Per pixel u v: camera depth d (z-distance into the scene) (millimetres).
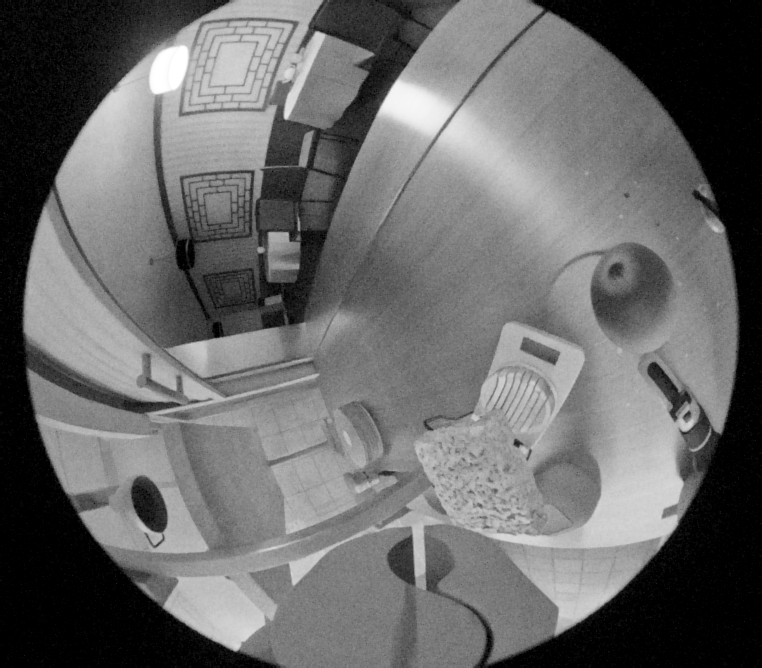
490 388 183
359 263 409
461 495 90
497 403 181
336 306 545
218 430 256
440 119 175
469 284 219
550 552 555
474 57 87
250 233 3481
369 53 483
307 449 742
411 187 256
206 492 123
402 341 341
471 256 209
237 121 1482
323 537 130
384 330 380
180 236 2530
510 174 144
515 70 70
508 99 101
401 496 186
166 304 2276
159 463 814
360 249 394
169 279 2417
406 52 688
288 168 1429
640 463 54
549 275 143
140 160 747
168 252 2309
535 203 135
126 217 895
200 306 4390
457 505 93
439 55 116
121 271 991
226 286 4411
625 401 85
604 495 78
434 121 183
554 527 93
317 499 1374
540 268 149
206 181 2022
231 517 140
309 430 1684
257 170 2417
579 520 73
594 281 75
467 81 118
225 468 213
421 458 119
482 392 187
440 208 227
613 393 97
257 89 1171
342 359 588
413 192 256
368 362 456
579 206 101
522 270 164
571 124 69
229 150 1831
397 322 344
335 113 1137
